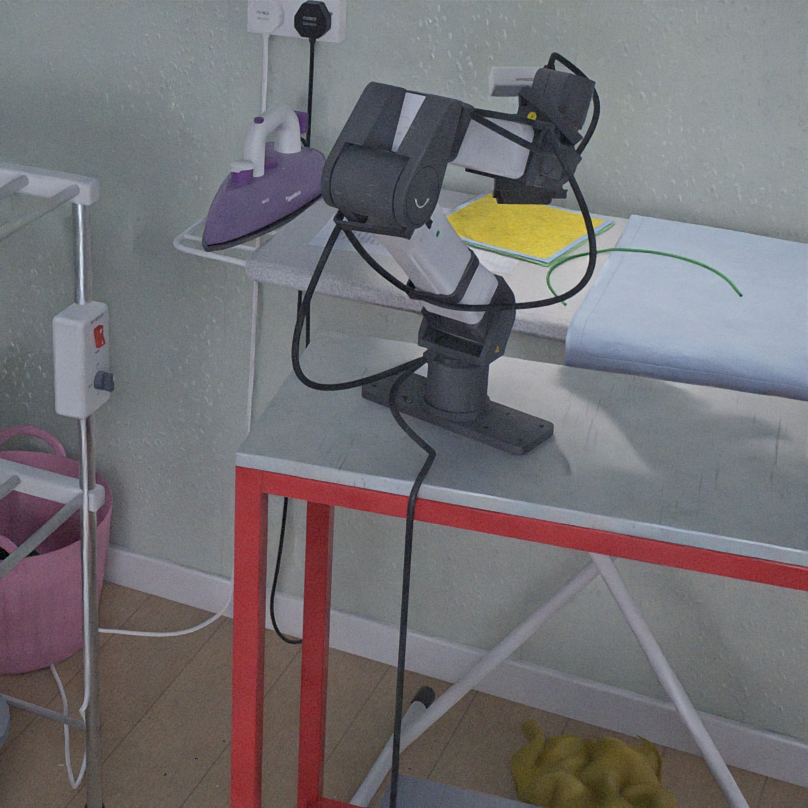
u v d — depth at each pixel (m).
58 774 2.586
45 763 2.609
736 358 1.899
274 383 2.770
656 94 2.312
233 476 2.874
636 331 1.957
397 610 2.806
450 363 1.740
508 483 1.649
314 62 2.541
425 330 1.761
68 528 3.020
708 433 1.740
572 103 1.768
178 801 2.527
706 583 2.523
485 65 2.415
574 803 2.443
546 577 2.650
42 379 3.002
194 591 2.979
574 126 1.773
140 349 2.877
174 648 2.883
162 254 2.789
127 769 2.595
